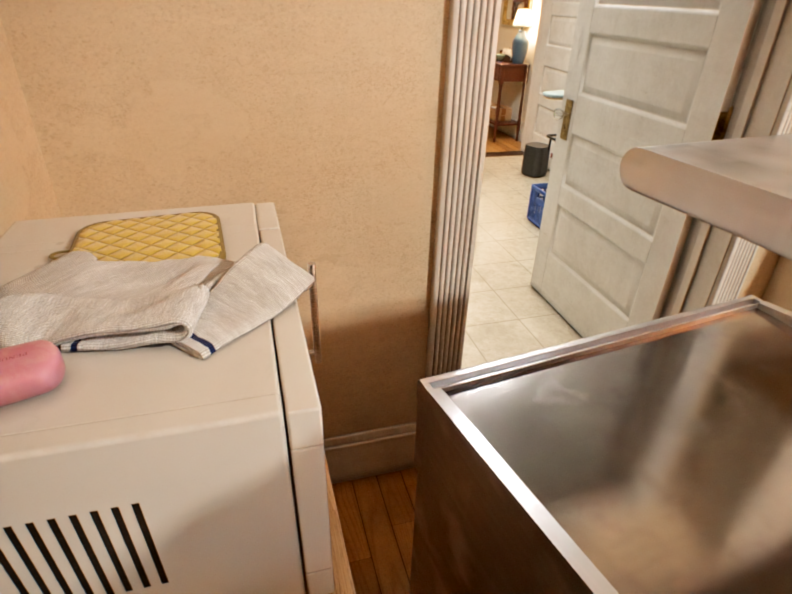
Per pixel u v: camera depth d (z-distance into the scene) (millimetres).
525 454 827
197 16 958
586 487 773
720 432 876
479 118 1188
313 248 1264
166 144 1056
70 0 893
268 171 1141
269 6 982
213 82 1022
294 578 532
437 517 1010
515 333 2466
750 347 1095
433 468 981
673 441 857
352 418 1587
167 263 593
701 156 392
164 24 950
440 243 1330
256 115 1075
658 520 725
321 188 1193
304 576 596
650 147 411
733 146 424
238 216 769
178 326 487
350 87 1097
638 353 1069
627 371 1016
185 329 474
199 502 441
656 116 1832
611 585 582
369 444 1640
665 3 1728
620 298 2140
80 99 974
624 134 1995
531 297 2763
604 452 833
